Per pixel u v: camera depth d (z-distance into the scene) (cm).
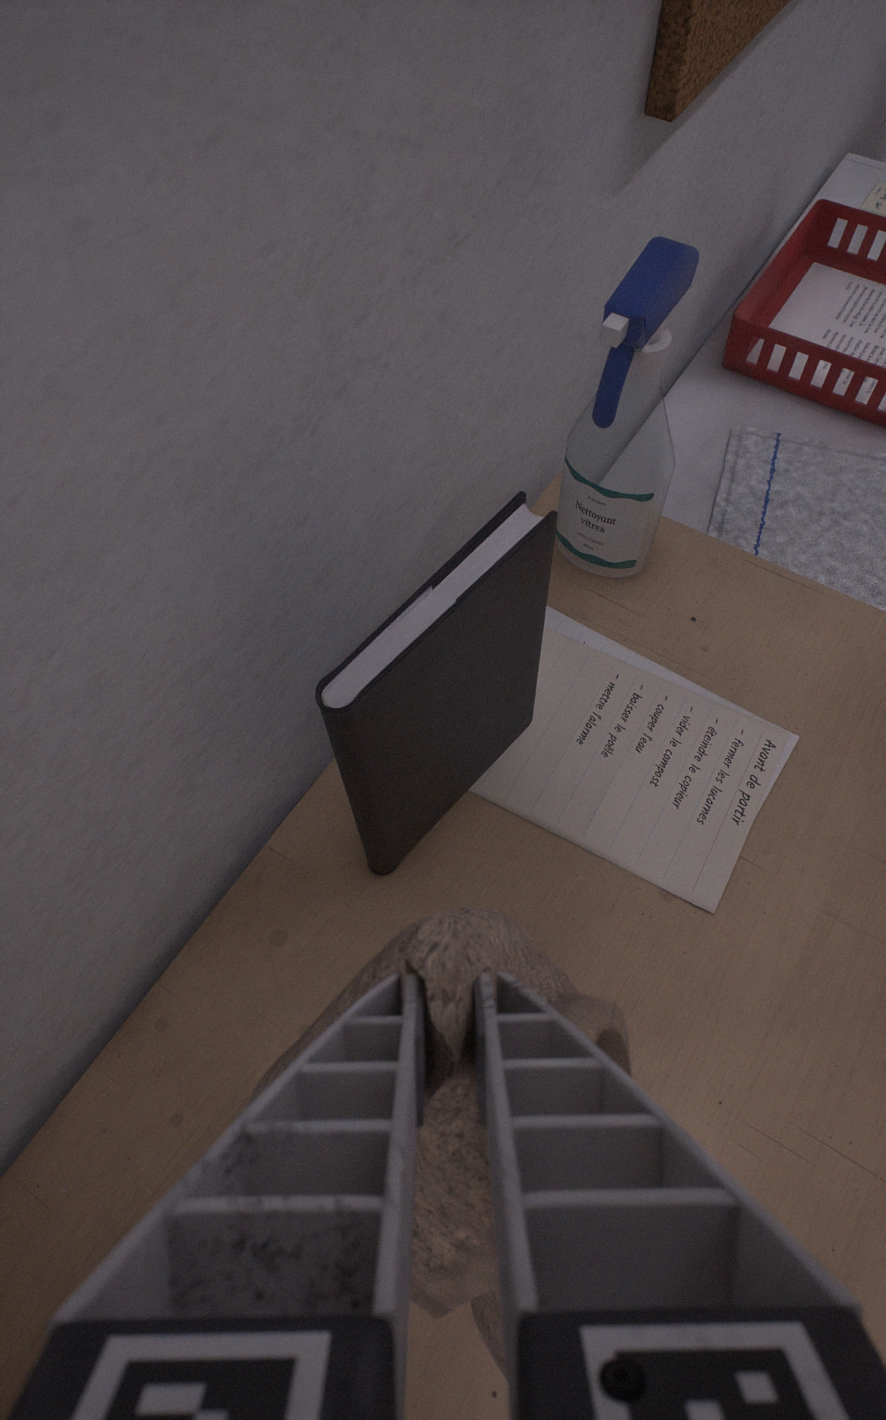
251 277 33.0
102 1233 45.9
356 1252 8.7
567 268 57.8
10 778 34.6
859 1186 46.4
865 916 53.8
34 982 43.0
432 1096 13.2
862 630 64.7
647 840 56.5
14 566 29.7
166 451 33.5
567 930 53.7
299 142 31.9
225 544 39.5
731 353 92.7
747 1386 6.5
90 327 27.9
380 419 46.2
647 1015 51.0
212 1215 8.6
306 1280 8.7
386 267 40.2
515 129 44.2
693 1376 6.6
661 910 54.2
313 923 54.2
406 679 39.6
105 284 27.6
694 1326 7.0
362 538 50.8
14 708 32.9
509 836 56.9
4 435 27.0
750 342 90.4
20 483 28.4
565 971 52.4
